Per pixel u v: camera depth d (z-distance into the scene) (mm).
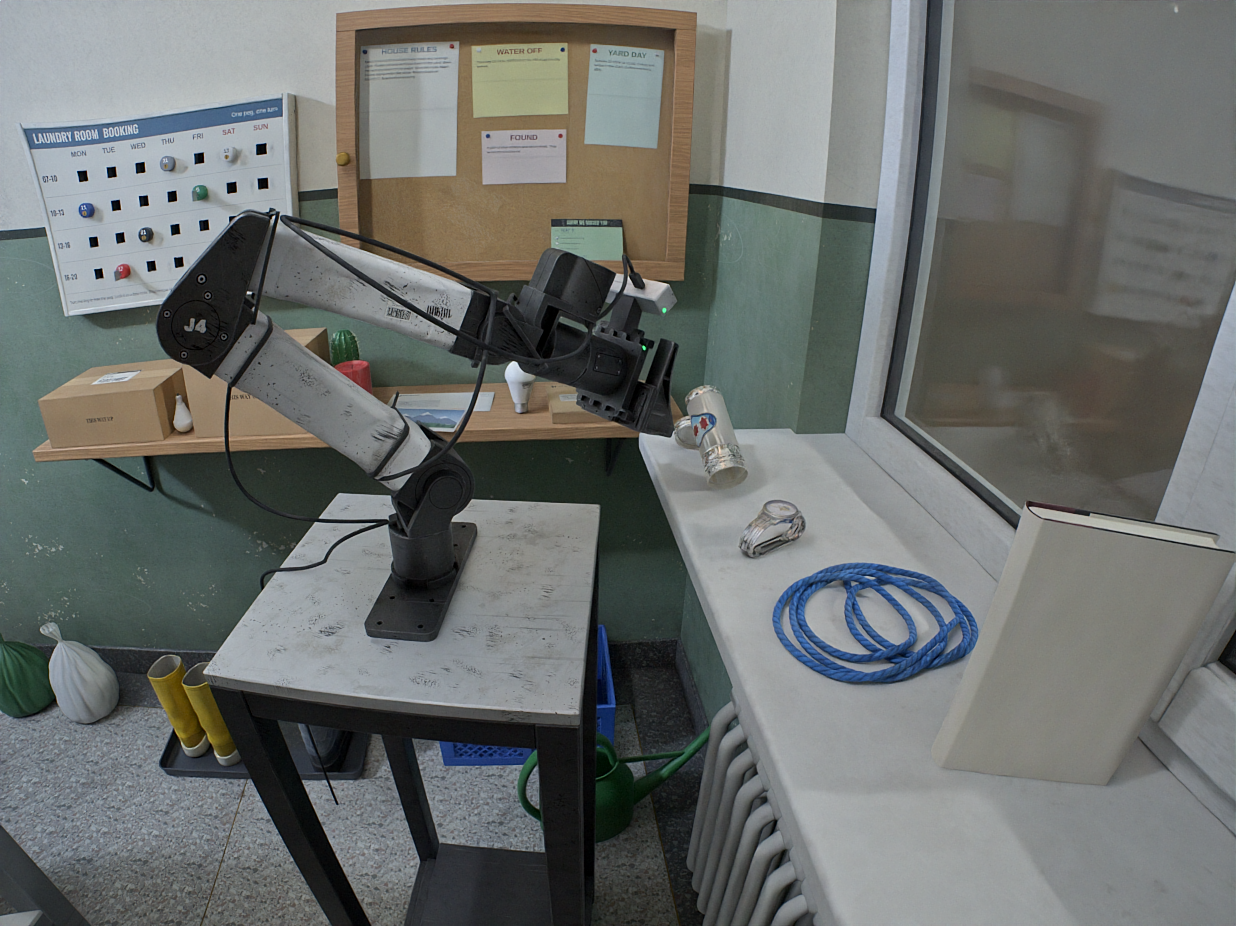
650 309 671
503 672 552
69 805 1234
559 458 1570
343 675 533
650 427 725
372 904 1161
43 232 1127
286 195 1173
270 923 1079
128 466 1404
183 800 1311
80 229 1107
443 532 630
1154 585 333
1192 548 316
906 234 840
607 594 1765
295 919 1098
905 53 727
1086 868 344
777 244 1039
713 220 1371
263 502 1506
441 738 536
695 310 1456
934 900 339
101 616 1577
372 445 559
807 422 1007
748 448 957
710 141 1293
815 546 720
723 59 1216
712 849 939
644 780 1401
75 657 1426
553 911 666
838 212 867
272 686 516
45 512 1413
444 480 592
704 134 1285
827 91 801
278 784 581
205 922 1053
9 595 1500
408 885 1215
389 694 518
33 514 1409
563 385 1384
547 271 593
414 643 578
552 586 668
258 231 424
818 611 615
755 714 500
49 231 1092
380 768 1498
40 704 1456
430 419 1251
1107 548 336
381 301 515
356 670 540
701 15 1168
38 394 1279
